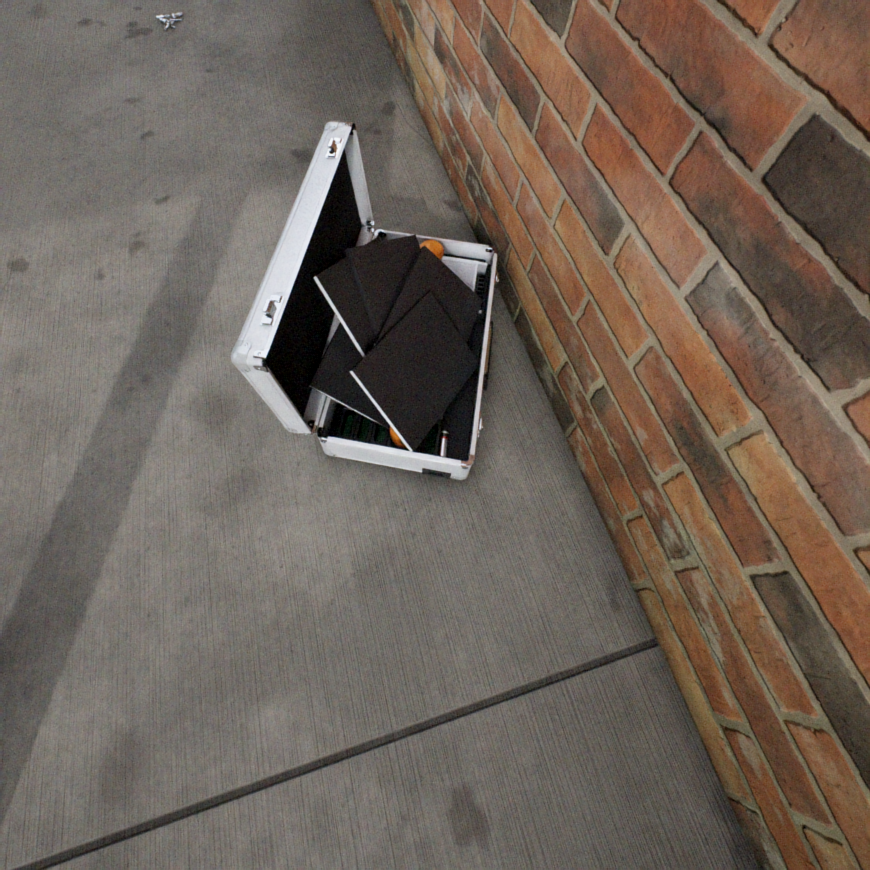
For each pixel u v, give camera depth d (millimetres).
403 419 809
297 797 668
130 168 1283
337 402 917
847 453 395
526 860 640
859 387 374
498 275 1003
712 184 465
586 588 801
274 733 702
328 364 847
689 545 627
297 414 734
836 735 469
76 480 877
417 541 834
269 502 863
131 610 777
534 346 975
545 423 944
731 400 503
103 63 1516
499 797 671
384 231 1054
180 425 931
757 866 639
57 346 1014
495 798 670
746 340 468
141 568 807
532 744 700
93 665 740
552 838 651
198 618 772
